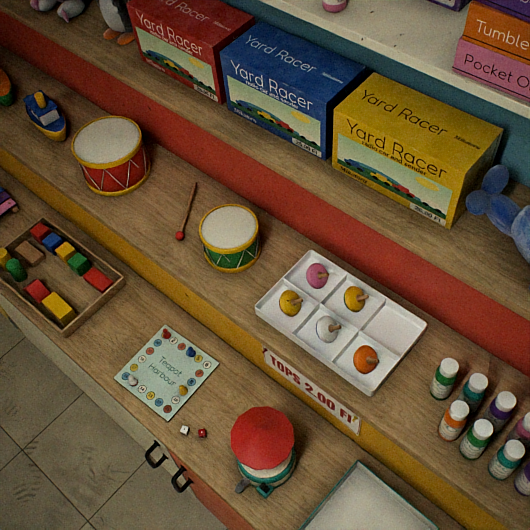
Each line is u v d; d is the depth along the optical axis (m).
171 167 1.560
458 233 1.130
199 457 1.335
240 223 1.333
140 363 1.470
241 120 1.345
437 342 1.229
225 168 1.446
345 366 1.209
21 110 1.729
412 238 1.131
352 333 1.250
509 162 1.169
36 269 1.654
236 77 1.265
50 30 1.592
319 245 1.385
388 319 1.262
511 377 1.176
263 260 1.374
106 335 1.526
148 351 1.487
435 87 1.170
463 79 0.845
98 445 1.939
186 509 1.809
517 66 0.784
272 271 1.356
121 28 1.520
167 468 1.738
